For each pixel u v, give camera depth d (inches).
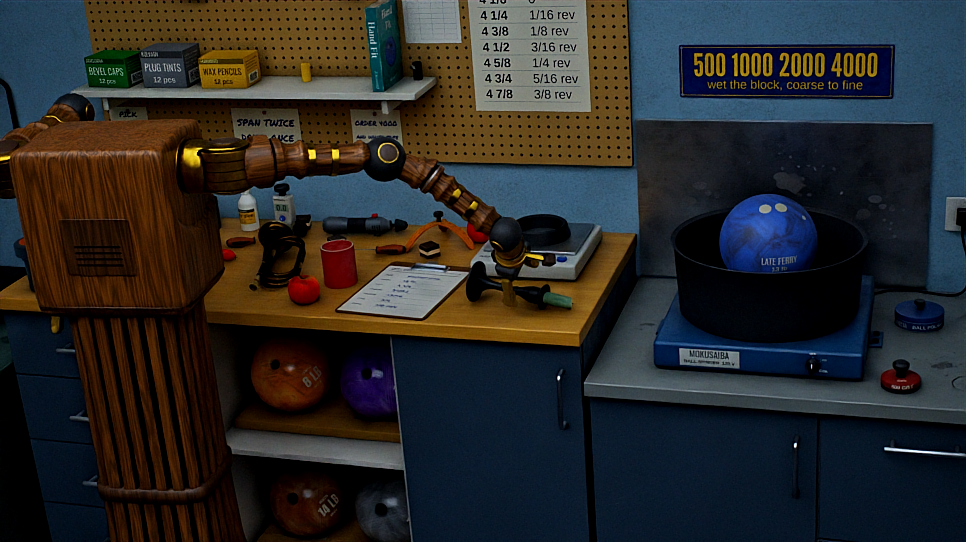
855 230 125.19
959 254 132.34
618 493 125.21
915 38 126.31
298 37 144.04
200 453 117.62
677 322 124.72
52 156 107.69
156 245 108.68
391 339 127.31
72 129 112.42
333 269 132.10
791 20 129.04
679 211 138.65
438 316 124.97
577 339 119.76
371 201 149.36
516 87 138.81
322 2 141.78
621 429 122.70
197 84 145.58
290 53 144.99
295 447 138.36
